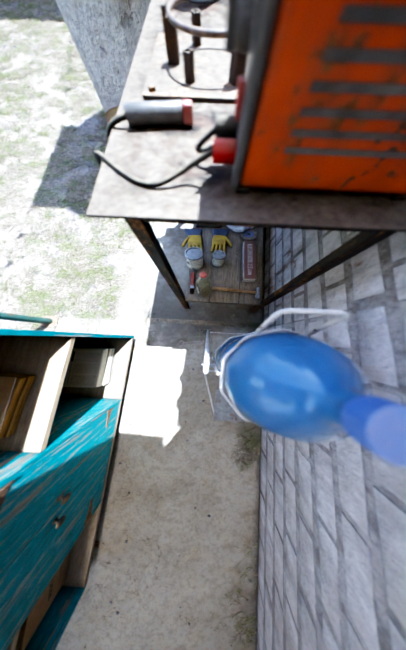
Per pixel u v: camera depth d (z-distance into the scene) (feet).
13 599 1.382
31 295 3.641
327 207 0.812
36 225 4.035
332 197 0.825
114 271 3.772
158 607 2.538
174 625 2.495
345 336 1.395
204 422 3.096
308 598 1.527
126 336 2.907
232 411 2.312
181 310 3.569
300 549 1.707
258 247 3.095
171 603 2.548
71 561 2.428
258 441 3.025
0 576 1.267
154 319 3.529
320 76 0.447
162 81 0.981
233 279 2.952
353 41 0.393
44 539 1.627
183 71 1.002
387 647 0.928
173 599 2.558
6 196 4.222
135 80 1.014
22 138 4.594
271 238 3.471
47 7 6.080
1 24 5.843
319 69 0.435
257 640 2.427
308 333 1.044
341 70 0.435
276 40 0.399
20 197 4.203
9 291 3.661
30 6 6.052
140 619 2.509
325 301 1.691
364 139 0.574
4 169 4.414
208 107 0.964
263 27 0.380
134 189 0.834
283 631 1.850
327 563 1.364
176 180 0.847
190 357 3.354
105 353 2.830
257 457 2.974
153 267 3.790
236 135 0.724
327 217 0.799
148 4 2.603
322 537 1.439
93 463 2.304
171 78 0.988
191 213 0.803
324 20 0.370
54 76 5.240
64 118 4.835
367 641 1.024
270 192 0.831
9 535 1.303
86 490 2.207
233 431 3.064
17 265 3.778
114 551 2.683
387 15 0.359
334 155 0.627
